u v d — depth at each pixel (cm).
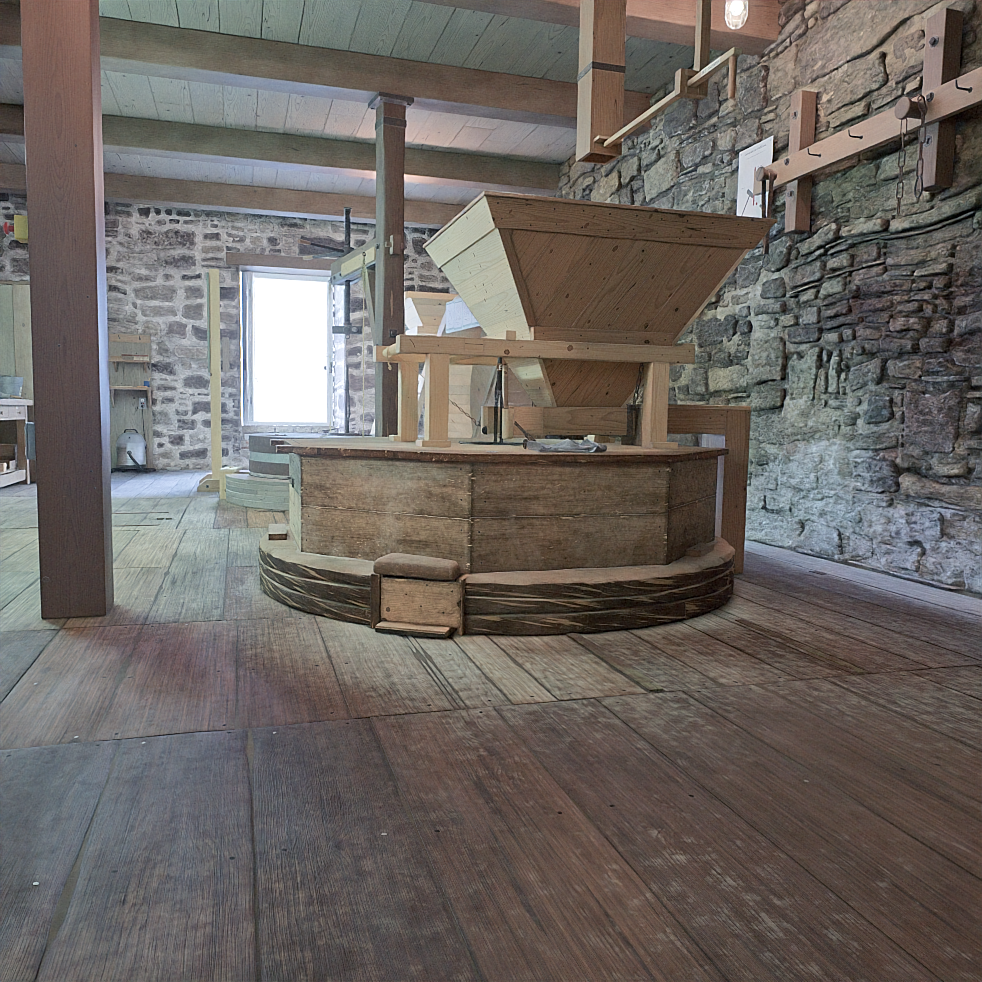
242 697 217.5
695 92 299.0
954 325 372.1
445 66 590.3
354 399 1074.4
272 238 1026.7
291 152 747.4
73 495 291.8
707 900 129.7
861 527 428.8
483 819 154.2
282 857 139.7
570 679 237.0
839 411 443.2
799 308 475.6
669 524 310.0
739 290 528.9
